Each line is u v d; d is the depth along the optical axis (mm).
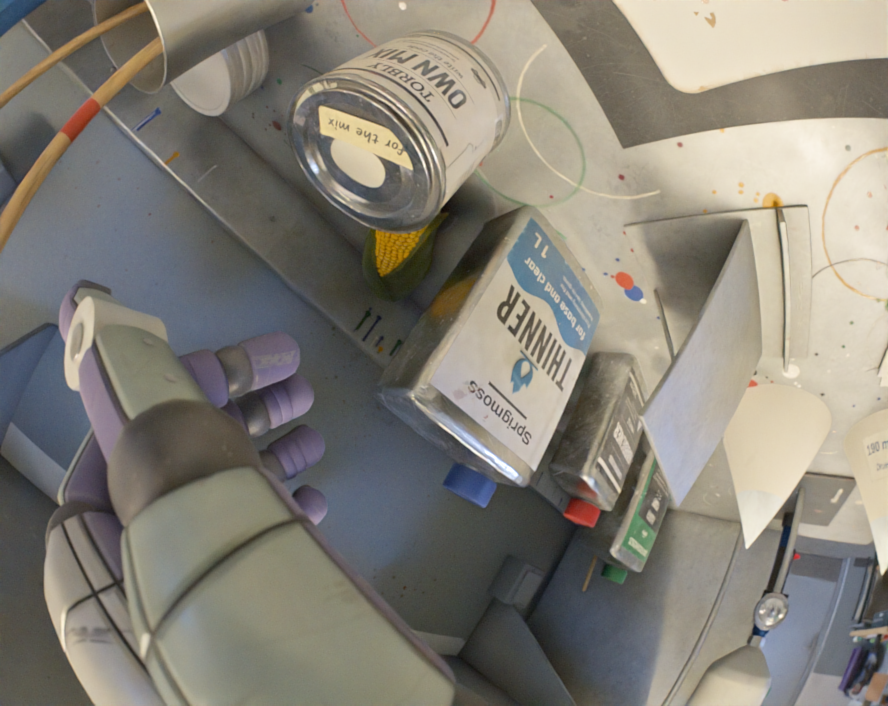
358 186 180
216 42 114
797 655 1598
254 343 90
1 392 152
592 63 124
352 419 439
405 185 165
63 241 222
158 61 122
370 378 452
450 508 535
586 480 267
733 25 64
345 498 433
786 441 203
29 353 184
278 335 97
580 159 182
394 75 123
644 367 311
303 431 115
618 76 123
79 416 245
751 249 150
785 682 1487
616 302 266
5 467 168
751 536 208
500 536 606
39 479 207
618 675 438
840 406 177
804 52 50
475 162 175
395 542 478
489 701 395
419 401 180
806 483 269
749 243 147
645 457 373
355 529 441
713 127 115
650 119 133
